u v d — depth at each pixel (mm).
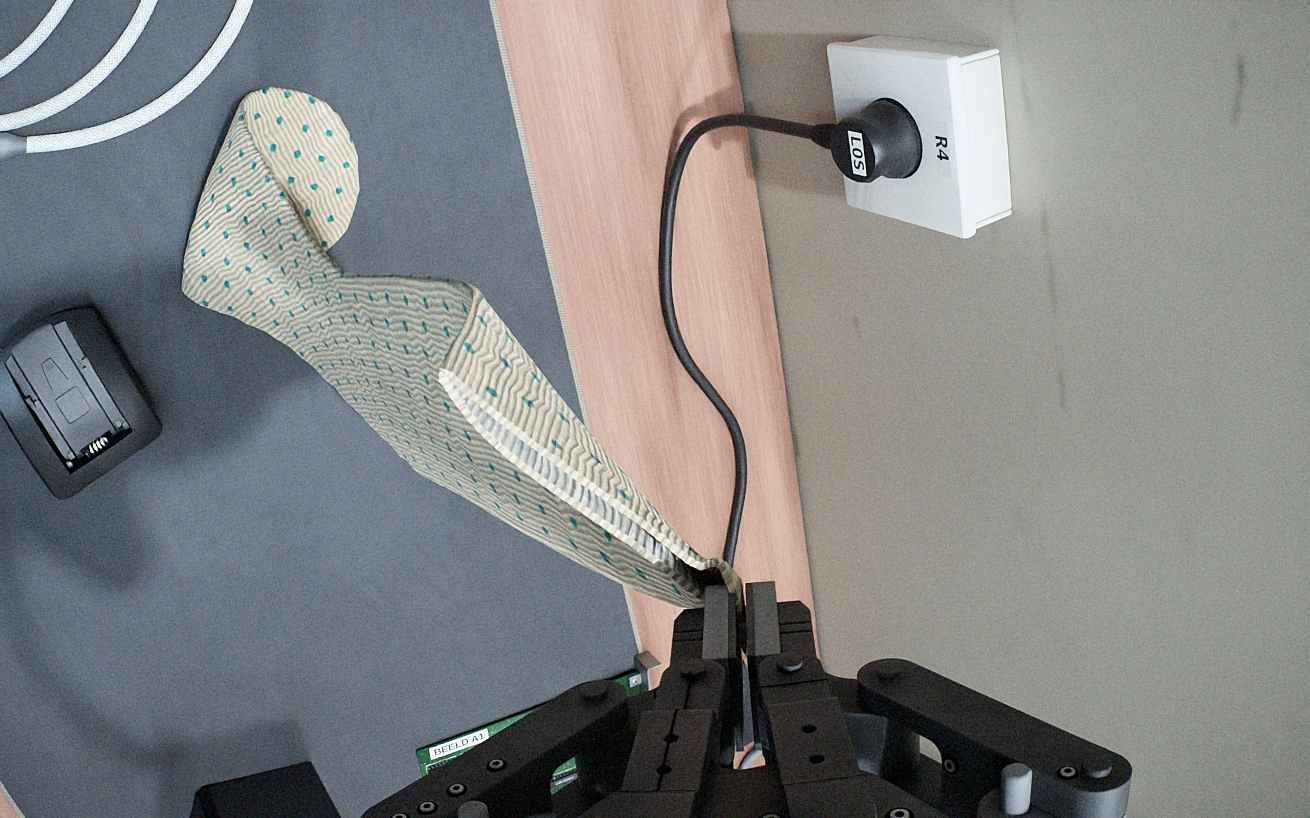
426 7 538
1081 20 425
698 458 726
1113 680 568
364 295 404
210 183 490
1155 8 389
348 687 644
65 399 493
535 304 628
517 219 605
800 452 769
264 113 511
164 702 584
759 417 742
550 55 583
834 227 636
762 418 743
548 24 577
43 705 543
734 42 644
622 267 650
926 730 187
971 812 181
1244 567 458
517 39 571
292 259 462
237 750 618
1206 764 520
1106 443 512
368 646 643
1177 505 484
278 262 475
